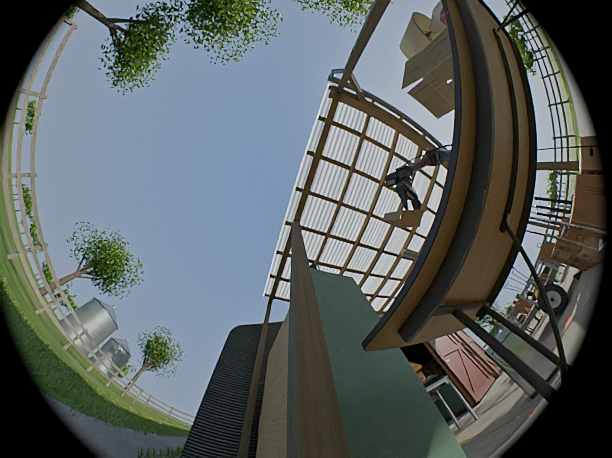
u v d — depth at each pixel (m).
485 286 0.231
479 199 0.130
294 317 0.380
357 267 2.569
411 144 1.858
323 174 2.052
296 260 0.751
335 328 0.507
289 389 0.196
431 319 0.223
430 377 1.418
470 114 0.122
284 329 0.994
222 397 0.780
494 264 0.211
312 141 1.911
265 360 1.422
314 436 0.085
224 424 0.520
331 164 2.008
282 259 2.103
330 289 0.809
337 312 0.614
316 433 0.090
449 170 0.156
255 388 0.945
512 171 0.142
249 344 1.594
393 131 1.816
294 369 0.223
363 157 1.965
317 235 2.348
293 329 0.345
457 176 0.149
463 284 0.207
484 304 0.213
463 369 1.033
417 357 2.850
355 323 0.556
